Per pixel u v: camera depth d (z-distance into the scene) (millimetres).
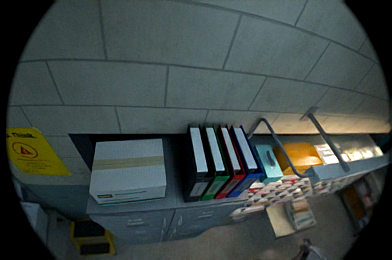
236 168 686
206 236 2170
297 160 1009
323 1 457
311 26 527
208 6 446
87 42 460
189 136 750
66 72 515
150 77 595
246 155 740
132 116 727
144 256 1875
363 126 1201
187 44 525
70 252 1684
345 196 2835
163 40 502
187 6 438
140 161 731
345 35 562
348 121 1087
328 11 485
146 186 667
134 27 457
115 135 993
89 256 1724
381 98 940
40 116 628
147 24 458
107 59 514
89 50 479
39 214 1255
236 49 564
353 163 758
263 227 2386
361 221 2452
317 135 1443
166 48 524
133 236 1294
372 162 801
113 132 785
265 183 1103
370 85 818
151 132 831
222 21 485
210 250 2067
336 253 2250
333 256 2214
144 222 914
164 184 688
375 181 2252
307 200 1939
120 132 794
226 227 2295
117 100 647
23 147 747
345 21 514
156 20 454
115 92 617
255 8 466
